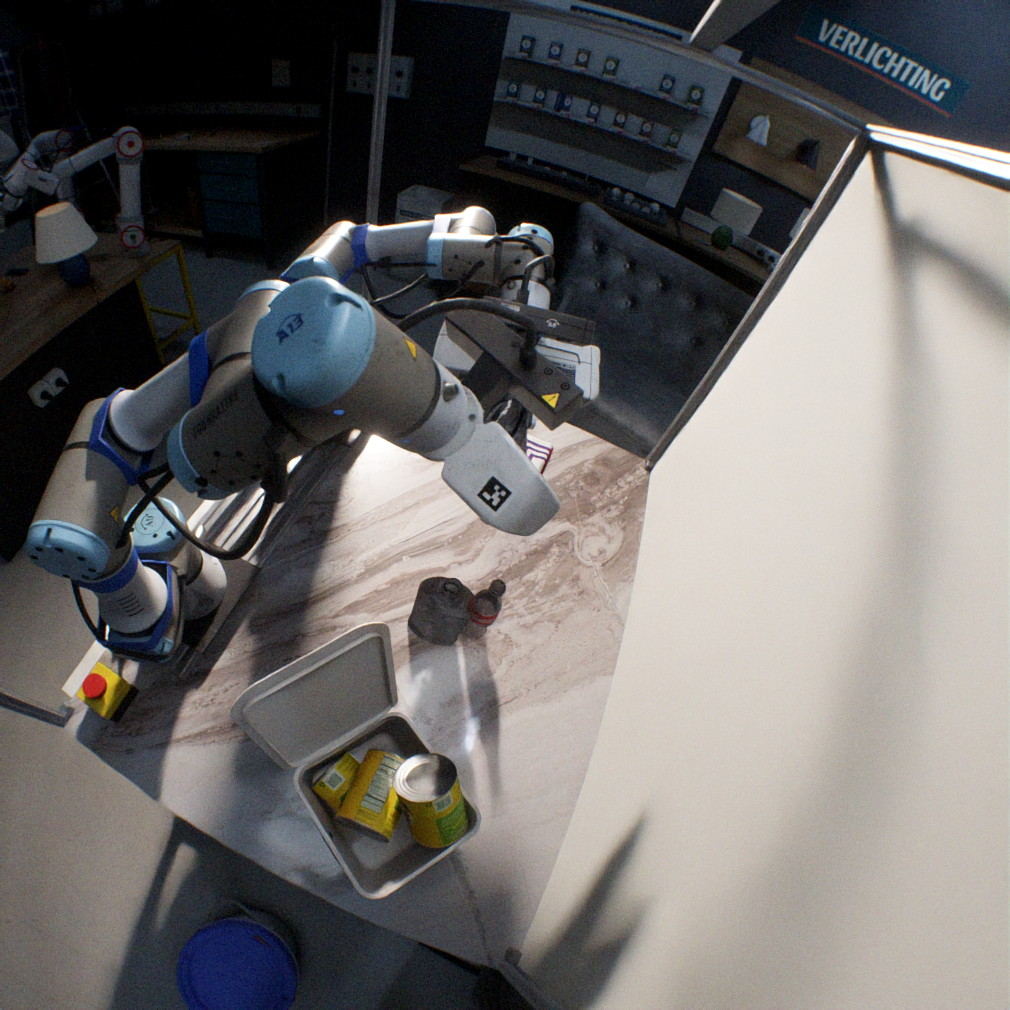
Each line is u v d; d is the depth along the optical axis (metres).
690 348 1.792
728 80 1.388
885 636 0.247
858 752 0.229
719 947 0.247
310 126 2.465
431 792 0.473
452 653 0.777
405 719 0.574
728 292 1.557
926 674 0.198
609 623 0.830
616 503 0.989
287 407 0.227
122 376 1.838
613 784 0.577
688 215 2.029
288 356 0.197
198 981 0.809
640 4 1.291
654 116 1.704
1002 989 0.080
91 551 0.333
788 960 0.187
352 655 0.462
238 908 1.097
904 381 0.288
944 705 0.176
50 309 1.388
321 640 0.768
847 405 0.373
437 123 2.217
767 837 0.273
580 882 0.504
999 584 0.163
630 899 0.391
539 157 2.165
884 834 0.177
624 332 1.939
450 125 2.202
